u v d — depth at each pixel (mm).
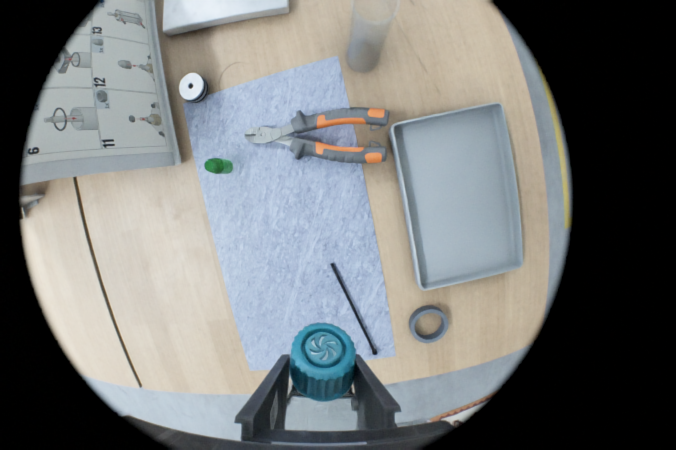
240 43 330
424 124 302
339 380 96
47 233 424
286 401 105
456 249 310
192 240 370
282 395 95
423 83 300
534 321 302
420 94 302
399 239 324
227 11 311
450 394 1188
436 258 316
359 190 324
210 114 345
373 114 283
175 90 351
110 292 407
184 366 398
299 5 313
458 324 322
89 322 427
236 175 348
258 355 371
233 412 1407
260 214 348
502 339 313
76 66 249
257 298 361
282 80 325
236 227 355
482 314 315
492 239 302
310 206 336
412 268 325
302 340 110
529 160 287
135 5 314
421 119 287
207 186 356
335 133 322
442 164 303
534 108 993
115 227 391
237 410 1400
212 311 377
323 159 327
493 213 299
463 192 302
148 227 380
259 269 356
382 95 309
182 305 385
